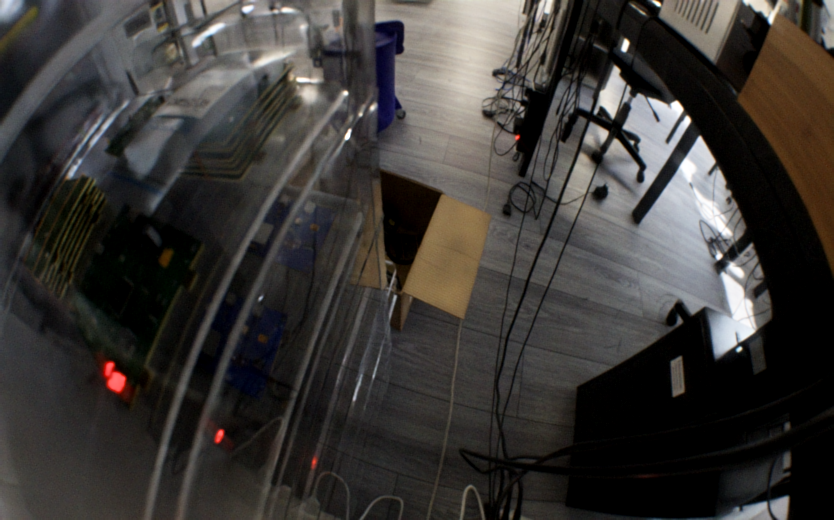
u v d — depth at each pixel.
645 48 0.261
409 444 0.638
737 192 0.124
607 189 1.077
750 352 0.226
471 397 0.702
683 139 0.717
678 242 1.042
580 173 1.179
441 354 0.755
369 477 0.591
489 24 2.207
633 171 1.264
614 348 0.775
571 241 0.973
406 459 0.619
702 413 0.250
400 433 0.650
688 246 1.039
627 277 0.914
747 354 0.233
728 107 0.123
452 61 1.636
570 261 0.929
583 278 0.898
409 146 1.157
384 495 0.572
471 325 0.799
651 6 0.241
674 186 1.278
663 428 0.329
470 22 2.172
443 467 0.613
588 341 0.787
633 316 0.834
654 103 1.959
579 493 0.505
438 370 0.733
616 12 0.336
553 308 0.838
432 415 0.676
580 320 0.821
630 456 0.390
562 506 0.553
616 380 0.523
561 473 0.178
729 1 0.083
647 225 1.067
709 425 0.101
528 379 0.728
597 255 0.952
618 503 0.365
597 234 1.003
